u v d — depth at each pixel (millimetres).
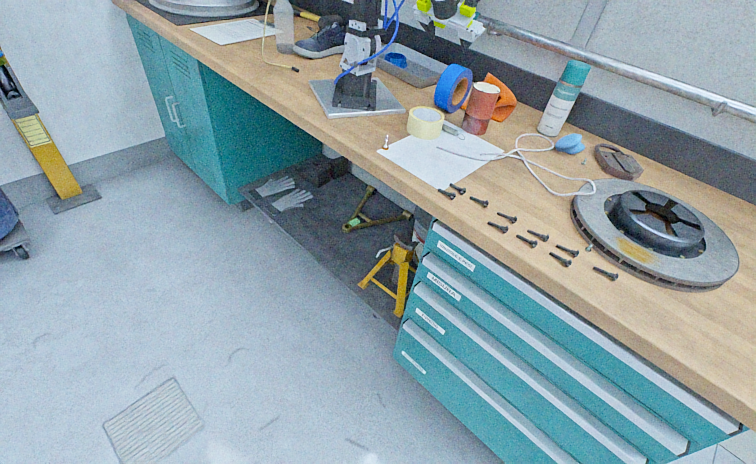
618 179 904
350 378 1427
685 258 724
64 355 1365
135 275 1650
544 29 1120
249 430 1257
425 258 941
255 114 1722
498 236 748
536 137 1079
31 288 1546
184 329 1493
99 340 1420
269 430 1265
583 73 957
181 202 2021
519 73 1206
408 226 1825
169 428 1235
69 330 1435
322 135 983
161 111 2000
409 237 1770
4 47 1501
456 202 812
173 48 1502
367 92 1077
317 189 1952
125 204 1962
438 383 1246
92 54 1729
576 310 678
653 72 935
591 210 798
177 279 1660
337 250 1658
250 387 1360
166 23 1424
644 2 936
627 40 995
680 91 906
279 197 1872
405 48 1409
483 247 768
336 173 2006
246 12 1608
